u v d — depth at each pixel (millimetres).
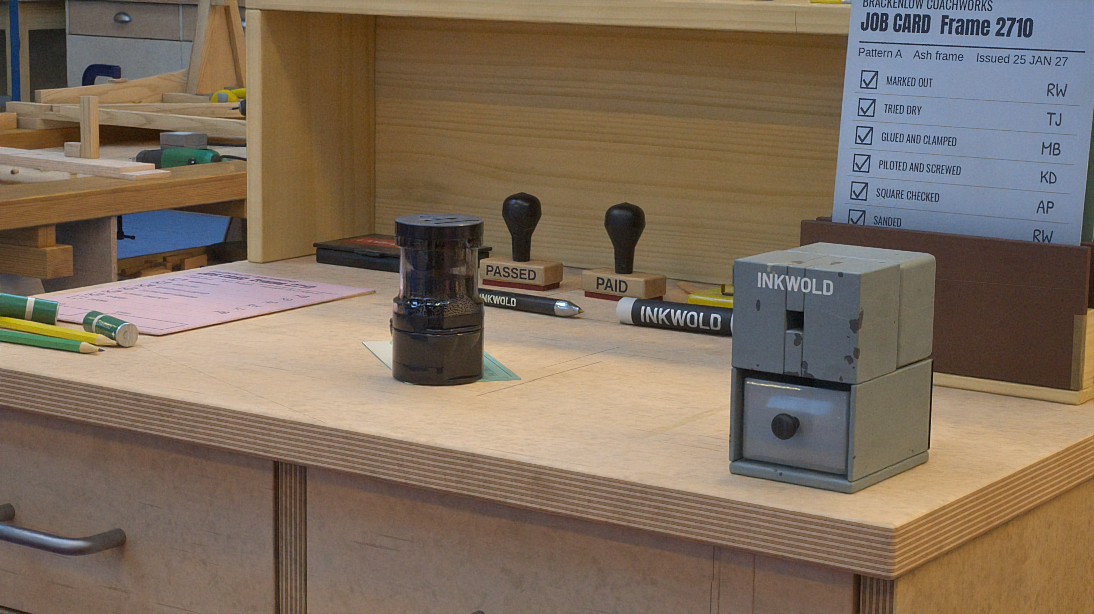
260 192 1631
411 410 1154
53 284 4729
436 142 1699
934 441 1102
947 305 1224
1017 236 1214
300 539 1175
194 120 5479
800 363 1001
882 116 1259
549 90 1633
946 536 990
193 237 8576
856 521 956
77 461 1264
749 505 985
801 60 1511
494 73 1659
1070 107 1196
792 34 1513
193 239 8523
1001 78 1218
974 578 1047
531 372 1257
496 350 1320
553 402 1179
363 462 1110
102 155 5659
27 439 1286
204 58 6295
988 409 1177
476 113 1673
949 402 1193
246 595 1202
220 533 1207
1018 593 1094
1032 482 1067
